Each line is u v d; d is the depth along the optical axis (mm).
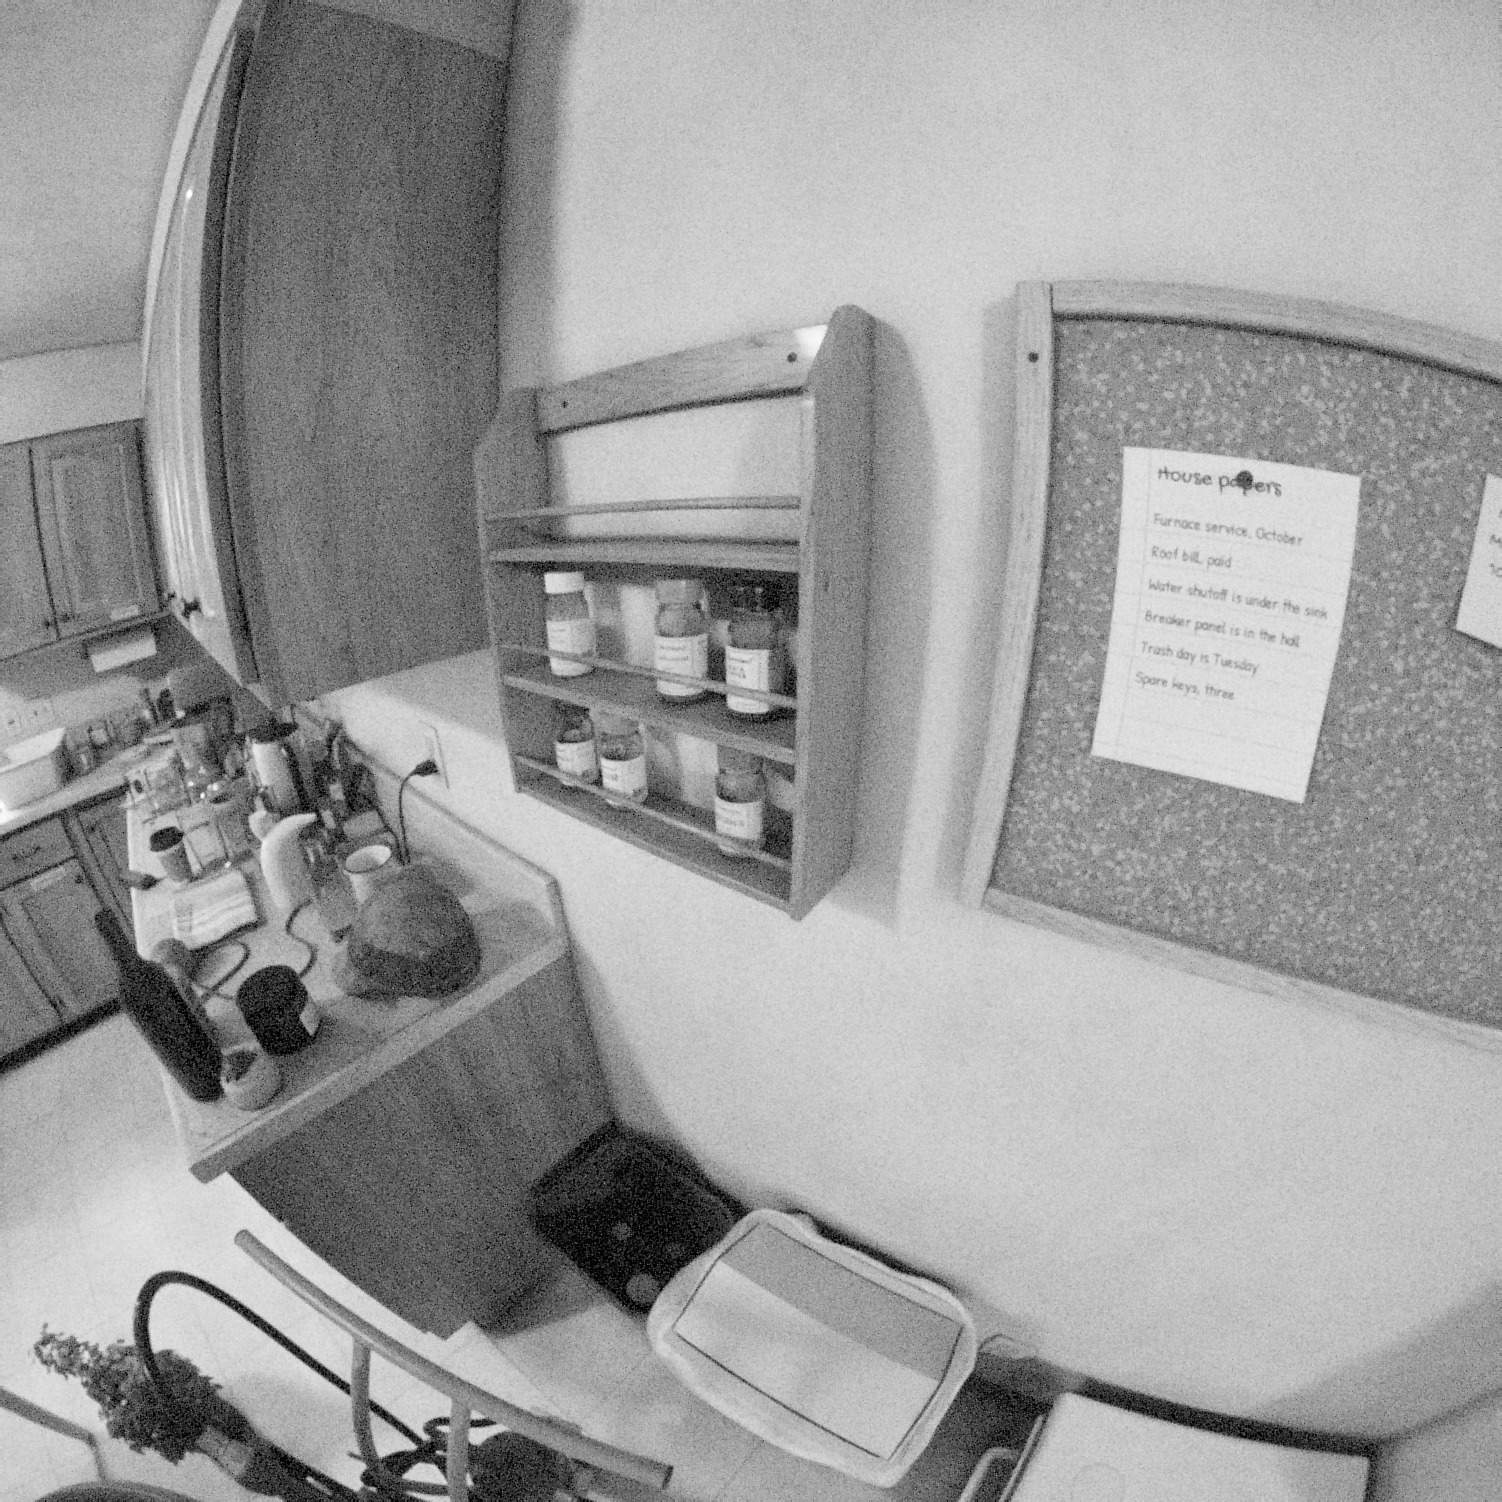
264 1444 205
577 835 756
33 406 933
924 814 447
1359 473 196
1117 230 231
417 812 1073
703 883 633
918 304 319
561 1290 965
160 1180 925
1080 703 339
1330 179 140
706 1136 866
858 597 399
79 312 818
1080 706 340
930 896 467
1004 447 325
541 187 447
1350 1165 277
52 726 1419
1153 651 302
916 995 509
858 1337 523
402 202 402
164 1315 602
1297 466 217
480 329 533
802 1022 616
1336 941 265
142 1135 1026
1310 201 155
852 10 234
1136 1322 457
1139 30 153
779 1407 475
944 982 485
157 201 593
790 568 354
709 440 449
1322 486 212
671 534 504
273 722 1085
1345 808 249
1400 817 226
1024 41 195
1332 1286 286
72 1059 1151
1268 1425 340
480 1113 780
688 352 416
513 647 563
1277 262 185
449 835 998
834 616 376
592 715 653
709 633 515
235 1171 467
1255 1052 325
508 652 590
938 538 372
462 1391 287
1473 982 198
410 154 381
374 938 661
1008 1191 518
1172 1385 443
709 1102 812
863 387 344
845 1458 404
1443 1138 218
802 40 264
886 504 385
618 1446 646
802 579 348
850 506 362
